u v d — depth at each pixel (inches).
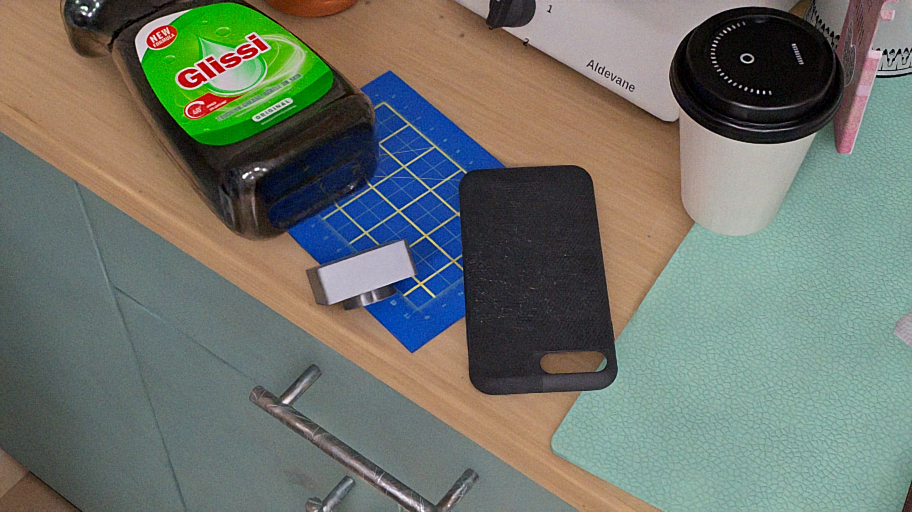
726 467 29.90
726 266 33.11
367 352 32.25
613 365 31.04
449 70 37.35
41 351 52.14
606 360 31.56
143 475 54.47
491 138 35.87
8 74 37.44
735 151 30.81
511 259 32.82
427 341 32.05
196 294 38.93
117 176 35.25
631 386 31.14
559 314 31.84
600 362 31.74
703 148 31.39
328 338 33.10
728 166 31.35
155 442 50.60
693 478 29.75
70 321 47.61
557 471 30.18
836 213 34.03
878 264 33.09
